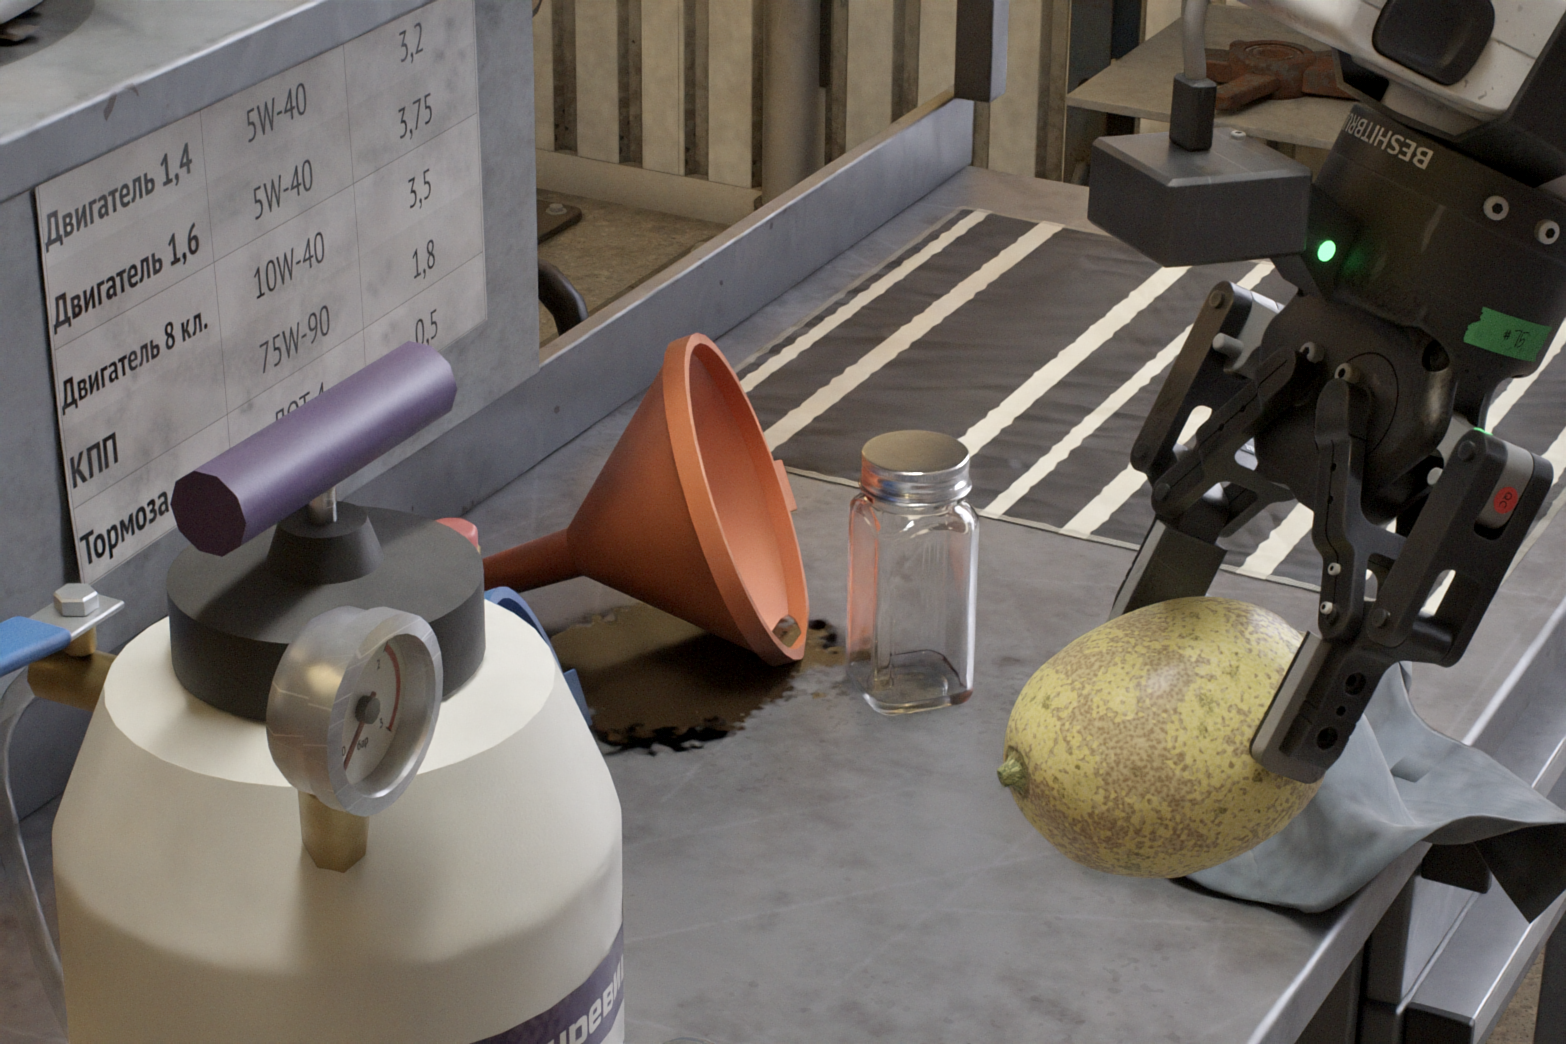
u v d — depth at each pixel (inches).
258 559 36.90
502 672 37.24
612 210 180.42
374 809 33.81
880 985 48.91
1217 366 38.11
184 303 53.37
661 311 68.28
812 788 54.00
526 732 36.53
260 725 35.96
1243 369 37.95
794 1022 48.03
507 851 36.15
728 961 49.44
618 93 178.99
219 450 55.00
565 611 59.50
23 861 51.75
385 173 57.75
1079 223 77.24
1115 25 152.66
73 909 36.81
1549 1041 79.61
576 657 57.92
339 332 57.42
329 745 32.82
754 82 174.98
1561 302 35.18
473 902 35.88
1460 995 61.34
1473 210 34.42
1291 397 36.38
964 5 77.92
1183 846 35.73
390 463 60.00
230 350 54.70
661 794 53.79
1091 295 73.11
